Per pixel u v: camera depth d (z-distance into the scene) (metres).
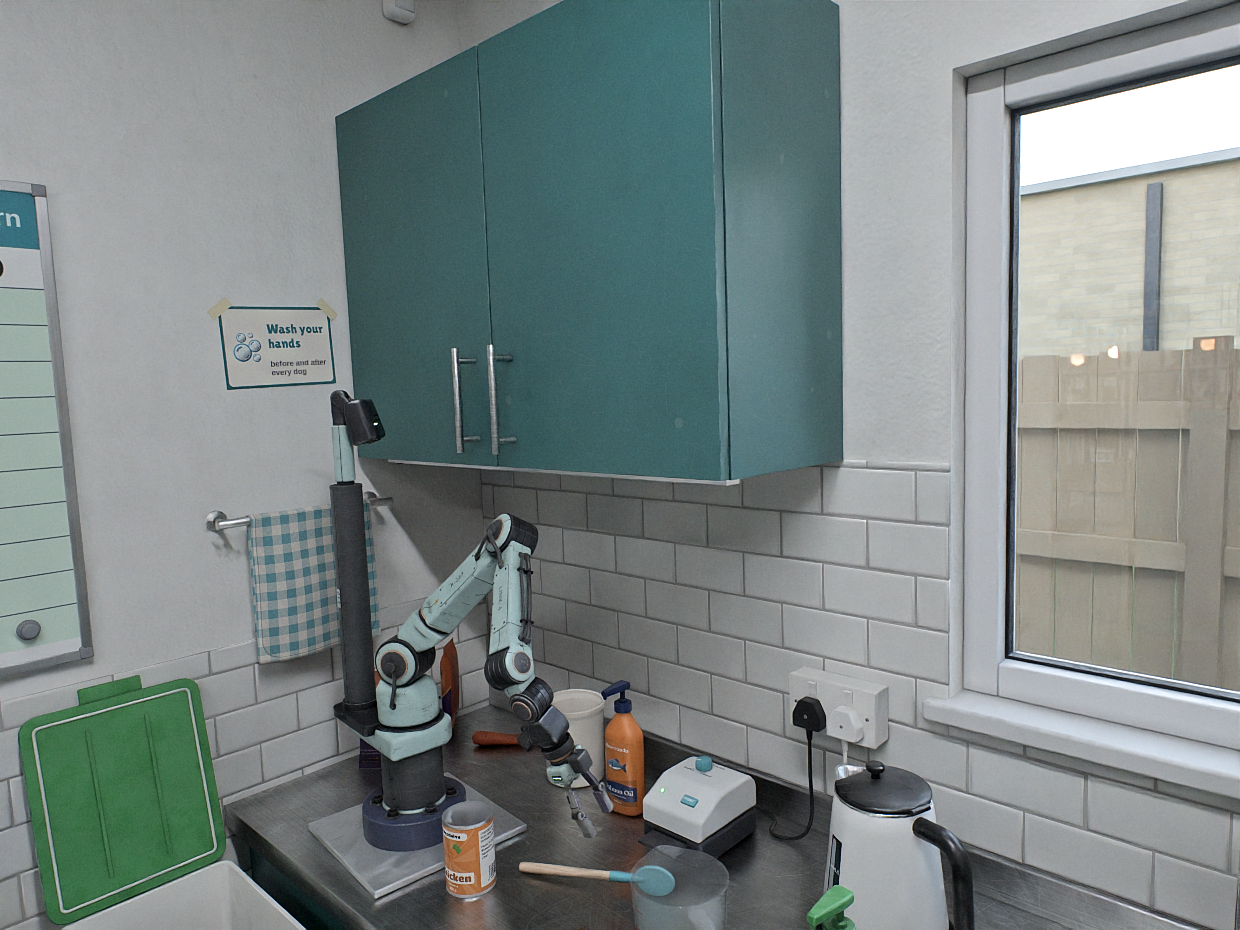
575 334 1.186
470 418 1.377
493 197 1.281
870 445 1.232
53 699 1.300
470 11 1.764
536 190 1.212
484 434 1.355
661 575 1.538
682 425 1.066
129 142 1.348
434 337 1.425
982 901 1.151
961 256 1.148
